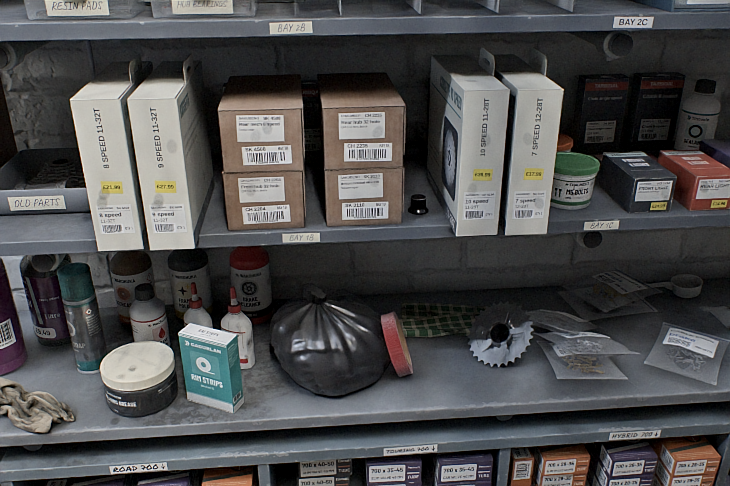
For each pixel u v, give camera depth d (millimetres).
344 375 1057
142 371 1040
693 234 1393
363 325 1088
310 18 821
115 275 1215
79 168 1068
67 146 1202
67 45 1131
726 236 1402
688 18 860
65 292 1081
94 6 805
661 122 1210
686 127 1139
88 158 828
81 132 814
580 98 1184
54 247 914
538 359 1178
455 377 1134
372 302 1350
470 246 1358
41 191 967
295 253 1332
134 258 1215
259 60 1170
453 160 913
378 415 1058
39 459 1058
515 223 913
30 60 1136
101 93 823
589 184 987
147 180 842
